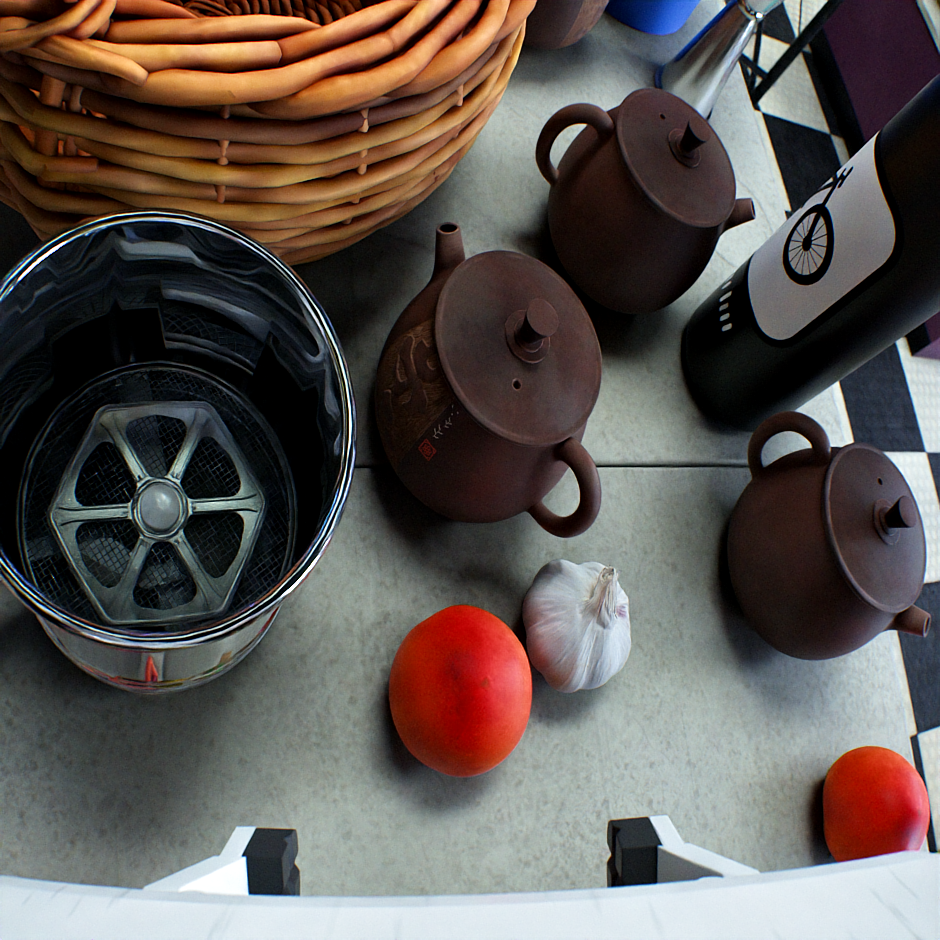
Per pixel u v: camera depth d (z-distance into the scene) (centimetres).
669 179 35.6
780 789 37.4
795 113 220.0
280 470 29.8
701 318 41.8
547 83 46.2
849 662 41.6
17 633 27.0
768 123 212.4
